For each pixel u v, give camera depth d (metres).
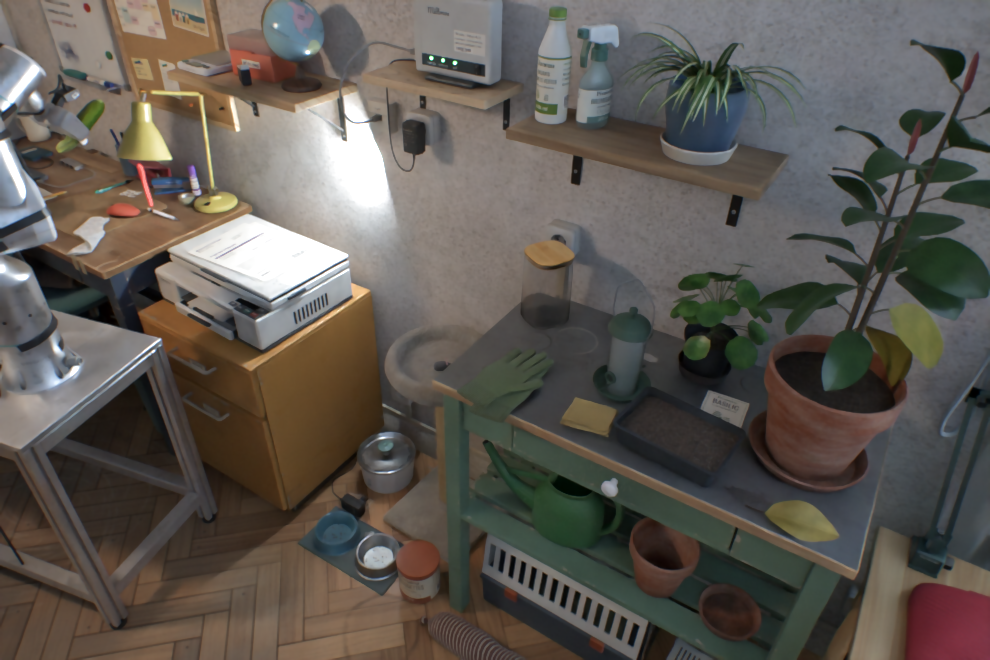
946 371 1.244
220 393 1.853
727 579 1.467
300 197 2.016
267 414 1.803
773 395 1.111
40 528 2.022
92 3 2.094
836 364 0.960
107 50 2.171
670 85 1.133
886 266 0.962
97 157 2.417
